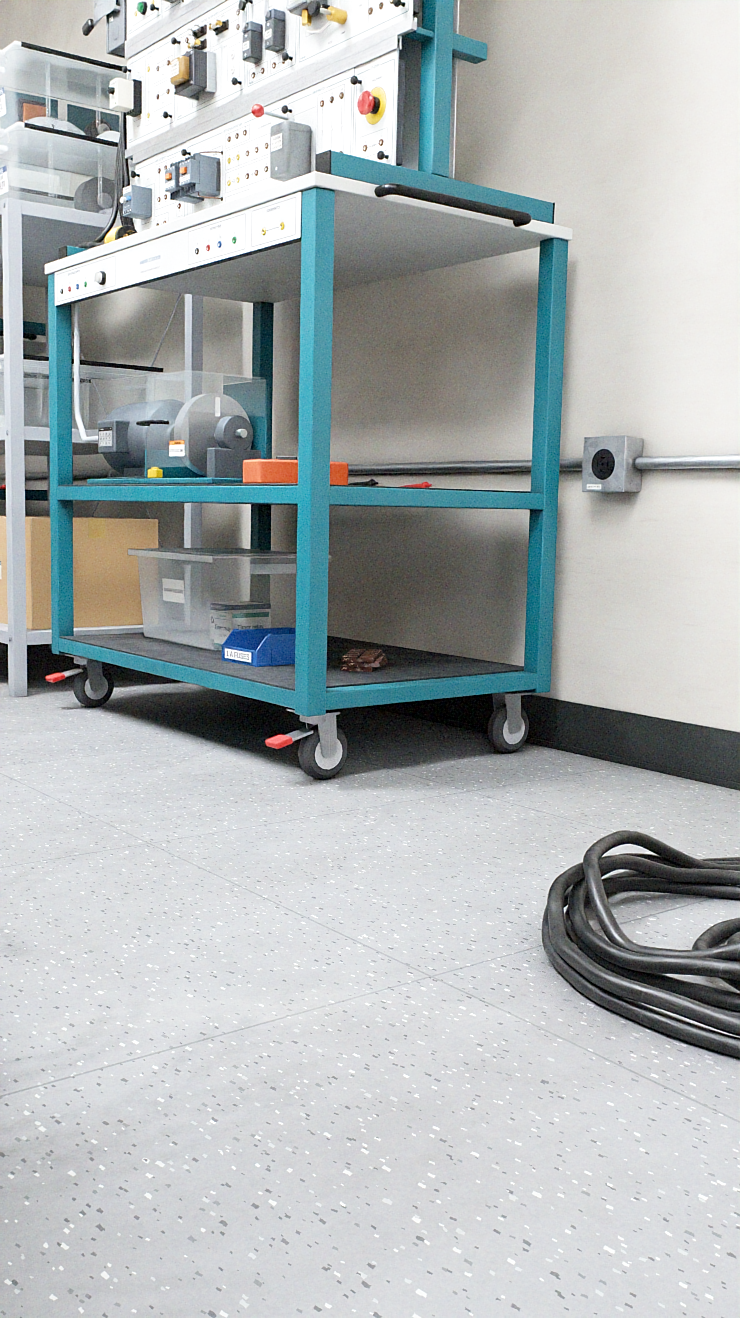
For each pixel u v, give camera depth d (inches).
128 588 129.54
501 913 58.85
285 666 95.88
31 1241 31.95
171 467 102.28
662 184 88.86
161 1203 33.81
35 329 157.95
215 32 100.95
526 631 96.59
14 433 117.82
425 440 110.90
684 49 86.71
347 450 120.06
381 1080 41.37
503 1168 35.99
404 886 62.75
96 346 161.24
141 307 151.05
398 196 82.58
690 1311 29.70
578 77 94.45
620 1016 47.06
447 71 84.17
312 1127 38.14
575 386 96.50
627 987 46.44
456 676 93.03
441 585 110.33
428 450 110.66
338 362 120.38
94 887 61.52
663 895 62.17
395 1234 32.60
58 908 58.22
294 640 97.28
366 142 86.75
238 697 123.73
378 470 114.80
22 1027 44.95
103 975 50.07
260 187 97.42
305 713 83.11
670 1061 43.28
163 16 107.70
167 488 96.30
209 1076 41.40
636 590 92.89
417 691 88.70
